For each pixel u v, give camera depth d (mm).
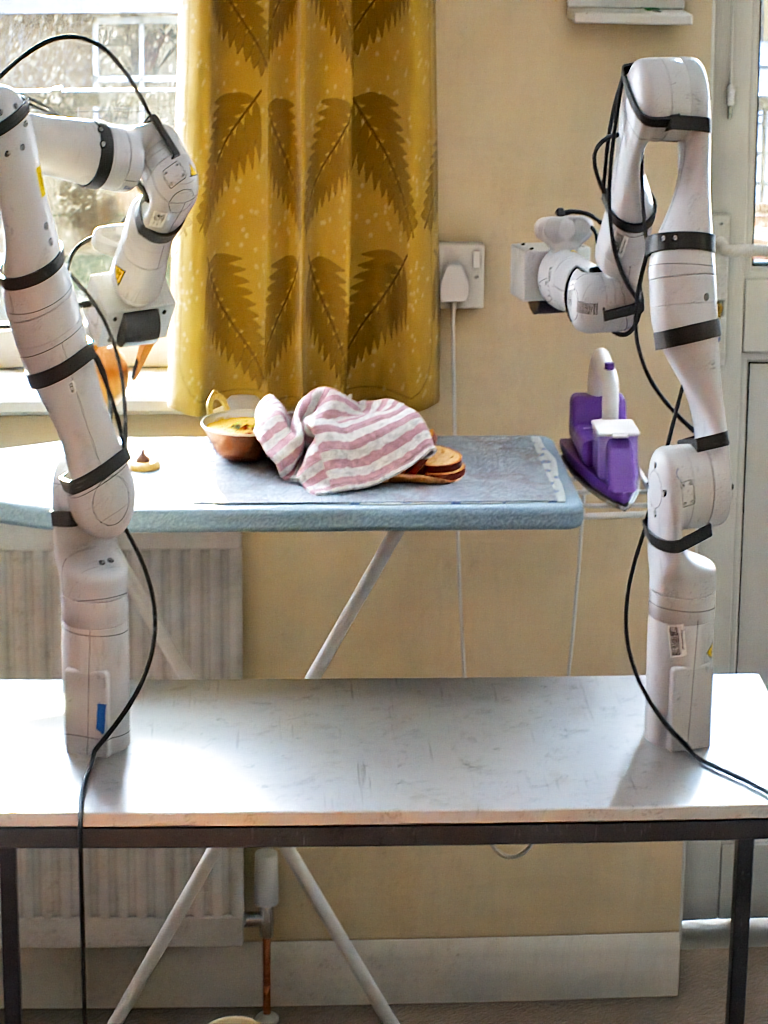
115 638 3172
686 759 3207
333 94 3843
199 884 3830
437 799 3079
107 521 3118
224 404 3780
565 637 4153
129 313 3319
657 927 4278
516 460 3732
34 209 2987
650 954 4272
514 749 3234
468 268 3972
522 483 3619
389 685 3445
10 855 3472
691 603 3195
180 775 3138
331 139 3860
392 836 3054
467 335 4031
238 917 4113
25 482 3601
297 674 4134
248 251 3943
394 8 3851
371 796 3086
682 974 4368
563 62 3946
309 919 4230
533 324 4035
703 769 3176
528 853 4231
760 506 4393
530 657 4156
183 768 3159
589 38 3941
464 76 3940
